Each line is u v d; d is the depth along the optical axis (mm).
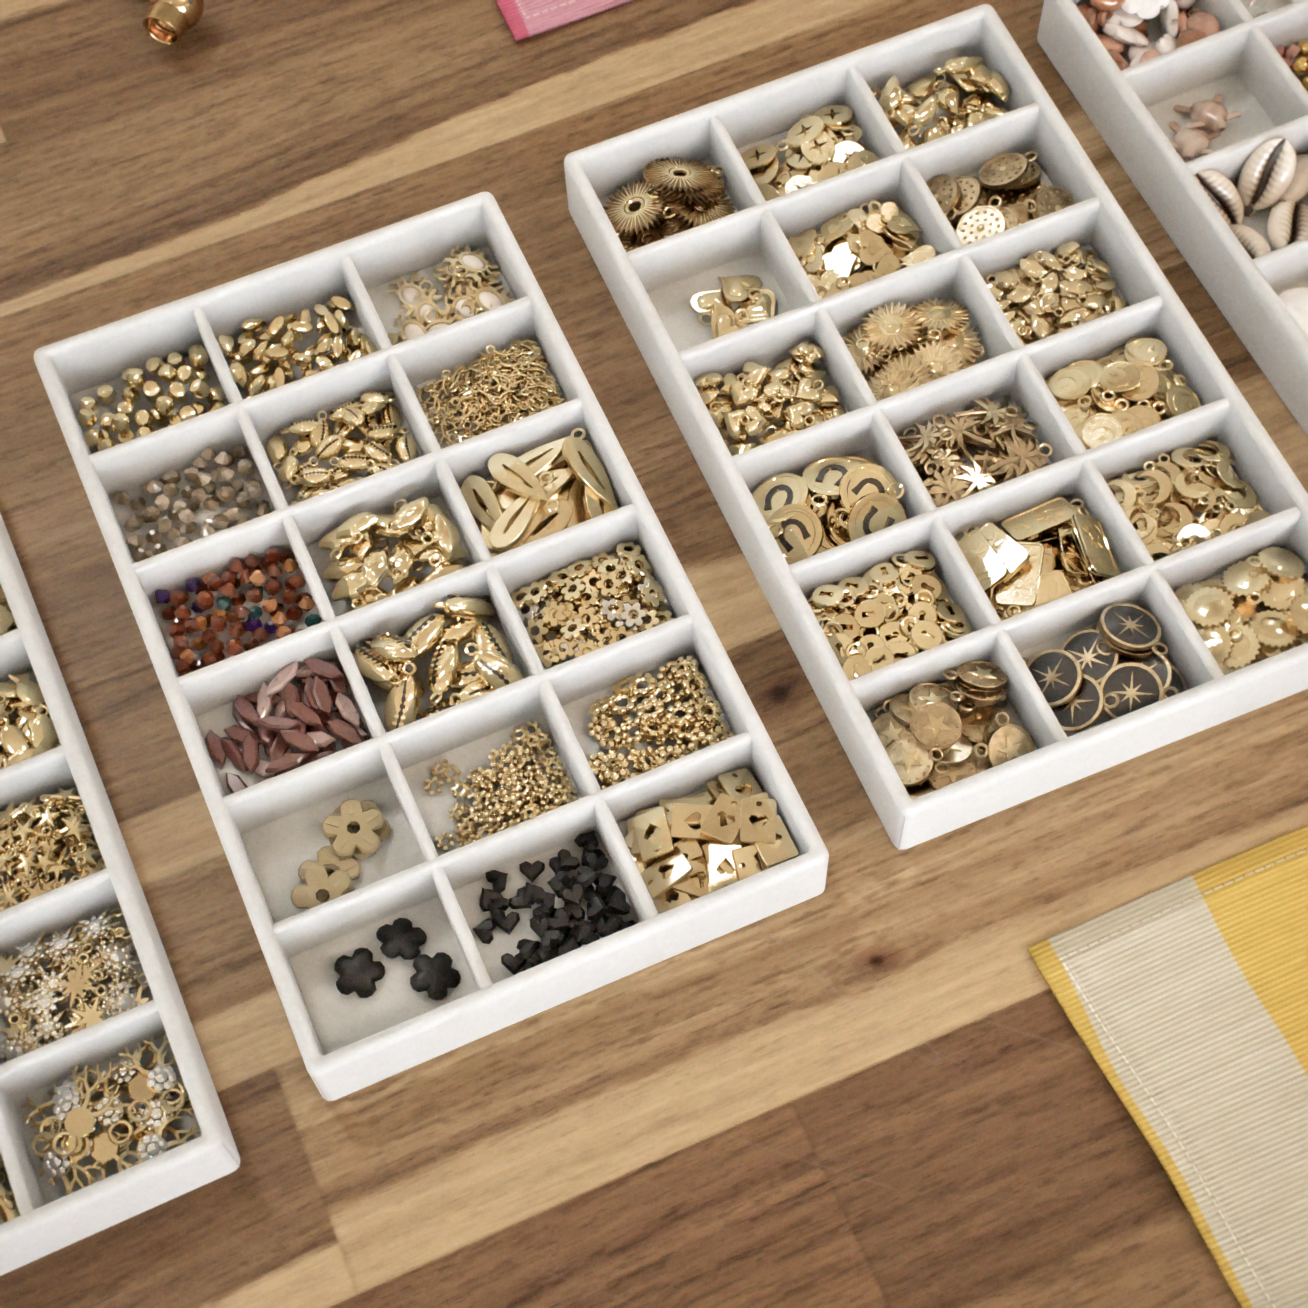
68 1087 513
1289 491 558
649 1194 507
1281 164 604
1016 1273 498
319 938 528
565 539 559
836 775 551
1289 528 560
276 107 648
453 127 643
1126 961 526
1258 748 551
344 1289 500
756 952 532
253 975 533
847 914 535
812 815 547
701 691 552
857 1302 496
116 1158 506
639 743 549
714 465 572
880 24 655
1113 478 579
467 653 544
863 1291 497
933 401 580
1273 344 587
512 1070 521
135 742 561
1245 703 548
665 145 618
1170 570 553
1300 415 588
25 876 538
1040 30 644
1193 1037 517
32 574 582
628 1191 508
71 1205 488
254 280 594
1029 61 647
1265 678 538
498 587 553
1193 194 597
